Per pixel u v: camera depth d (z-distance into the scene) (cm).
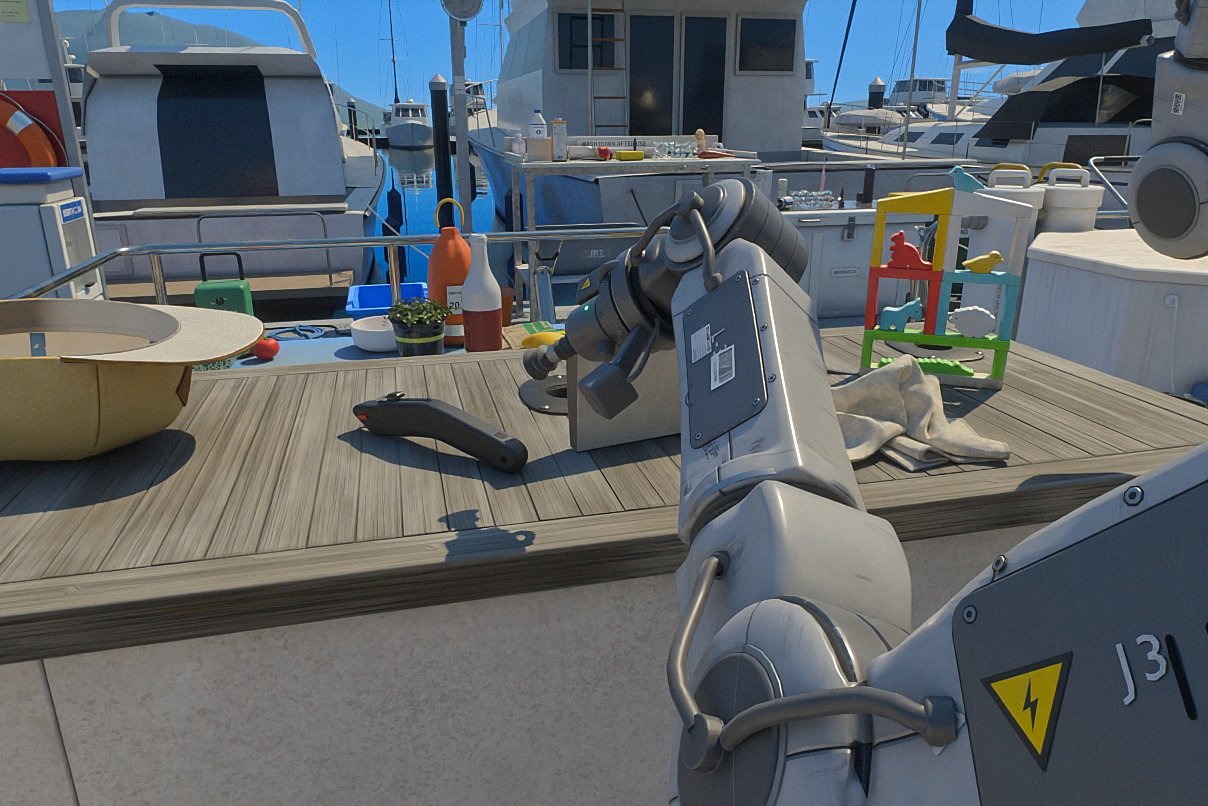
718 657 26.0
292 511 58.7
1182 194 62.2
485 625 55.8
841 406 72.3
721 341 39.9
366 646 54.1
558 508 58.9
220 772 54.3
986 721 17.3
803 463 31.6
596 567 54.7
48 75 387.3
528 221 411.5
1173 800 13.5
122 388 63.7
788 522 28.5
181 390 69.2
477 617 55.4
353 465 66.4
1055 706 15.9
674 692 25.0
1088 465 65.8
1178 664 14.1
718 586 30.5
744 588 28.7
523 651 57.1
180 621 48.7
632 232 223.7
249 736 54.0
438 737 57.6
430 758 58.0
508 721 58.6
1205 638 13.9
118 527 56.4
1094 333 187.9
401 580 51.6
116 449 69.9
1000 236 232.7
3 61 381.5
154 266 197.9
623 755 62.1
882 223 83.4
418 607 52.5
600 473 64.8
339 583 50.7
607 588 57.2
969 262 81.8
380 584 51.4
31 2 377.3
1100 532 16.5
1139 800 14.0
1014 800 16.0
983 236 235.8
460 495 61.1
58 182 241.7
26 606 47.3
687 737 24.0
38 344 75.3
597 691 59.7
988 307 239.3
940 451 65.5
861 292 472.3
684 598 32.7
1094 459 67.0
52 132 392.3
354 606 51.4
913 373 70.4
